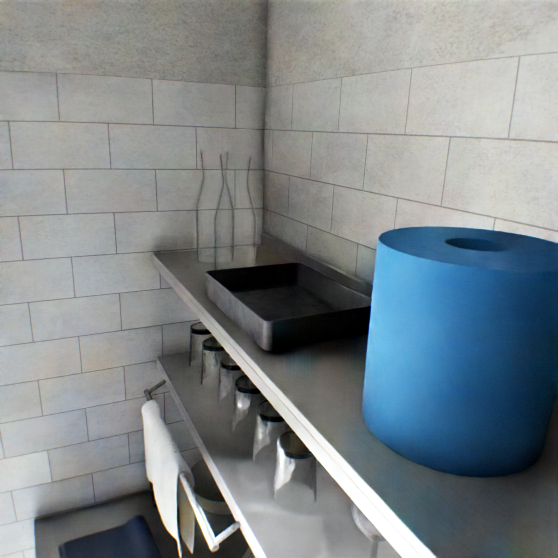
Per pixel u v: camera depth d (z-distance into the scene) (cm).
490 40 62.9
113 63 107.2
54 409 123.1
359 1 86.4
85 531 125.4
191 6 110.7
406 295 44.6
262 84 122.9
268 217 129.6
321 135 102.0
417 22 74.3
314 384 61.2
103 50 105.6
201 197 124.1
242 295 91.6
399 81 79.3
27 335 115.3
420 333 44.2
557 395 58.2
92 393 126.3
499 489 44.2
